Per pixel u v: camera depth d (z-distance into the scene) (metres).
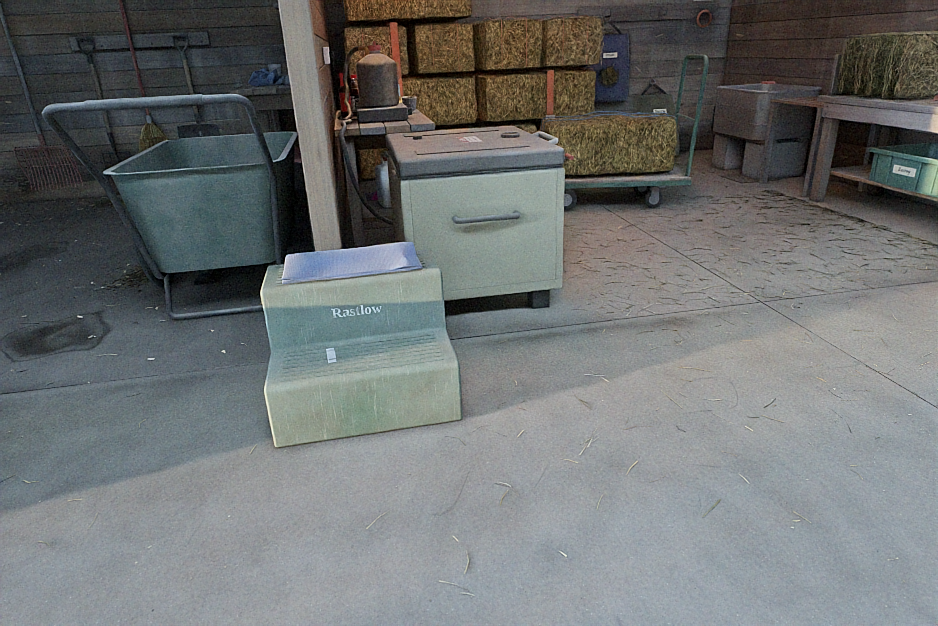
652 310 2.542
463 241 2.378
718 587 1.258
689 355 2.172
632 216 3.888
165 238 2.445
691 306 2.563
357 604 1.258
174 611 1.261
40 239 3.993
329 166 2.013
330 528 1.461
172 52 4.862
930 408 1.810
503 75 4.501
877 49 3.468
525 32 4.367
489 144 2.461
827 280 2.762
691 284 2.788
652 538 1.388
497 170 2.303
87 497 1.604
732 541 1.370
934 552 1.317
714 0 5.479
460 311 2.619
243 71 5.006
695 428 1.768
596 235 3.546
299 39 1.851
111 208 4.745
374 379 1.748
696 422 1.796
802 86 4.694
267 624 1.223
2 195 5.034
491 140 2.560
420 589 1.285
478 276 2.447
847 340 2.225
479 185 2.303
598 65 5.348
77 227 4.242
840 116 3.712
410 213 2.297
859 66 3.613
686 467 1.611
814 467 1.589
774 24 5.003
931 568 1.279
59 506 1.576
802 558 1.317
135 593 1.308
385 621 1.217
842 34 4.335
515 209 2.366
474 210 2.337
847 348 2.169
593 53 4.524
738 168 5.093
